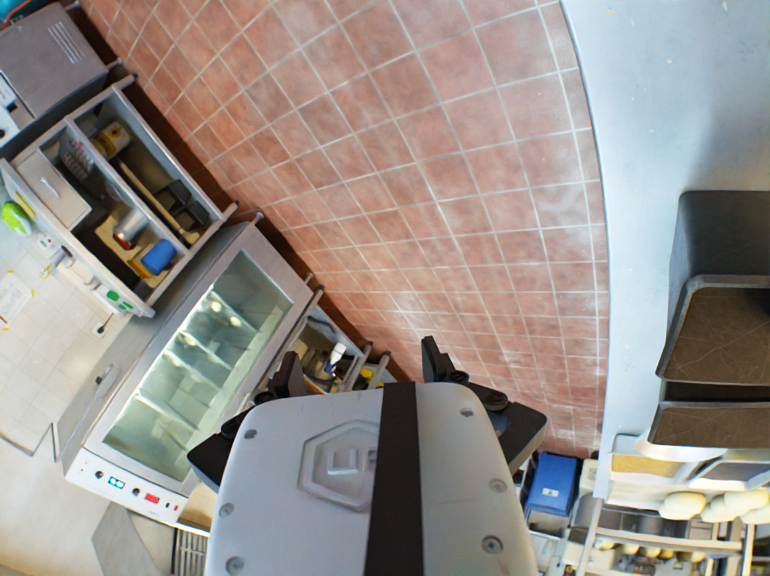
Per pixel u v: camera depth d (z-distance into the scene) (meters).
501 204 1.288
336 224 1.832
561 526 3.051
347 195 1.621
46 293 1.593
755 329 0.162
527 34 0.775
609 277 0.271
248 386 1.869
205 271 1.735
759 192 0.142
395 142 1.273
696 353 0.183
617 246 0.242
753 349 0.157
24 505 1.277
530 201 1.215
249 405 1.909
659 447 0.389
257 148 1.606
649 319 0.281
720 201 0.155
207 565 0.070
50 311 1.611
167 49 1.275
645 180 0.192
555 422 2.665
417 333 2.409
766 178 0.137
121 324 1.986
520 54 0.830
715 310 0.189
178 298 1.668
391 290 2.114
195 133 1.695
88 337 1.802
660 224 0.208
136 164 1.879
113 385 1.378
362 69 1.076
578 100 0.853
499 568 0.064
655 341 0.297
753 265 0.115
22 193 1.072
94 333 1.829
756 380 0.147
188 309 1.608
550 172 1.085
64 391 1.642
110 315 1.913
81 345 1.761
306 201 1.783
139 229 1.621
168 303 1.710
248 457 0.108
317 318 2.525
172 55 1.297
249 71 1.246
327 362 3.249
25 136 1.120
